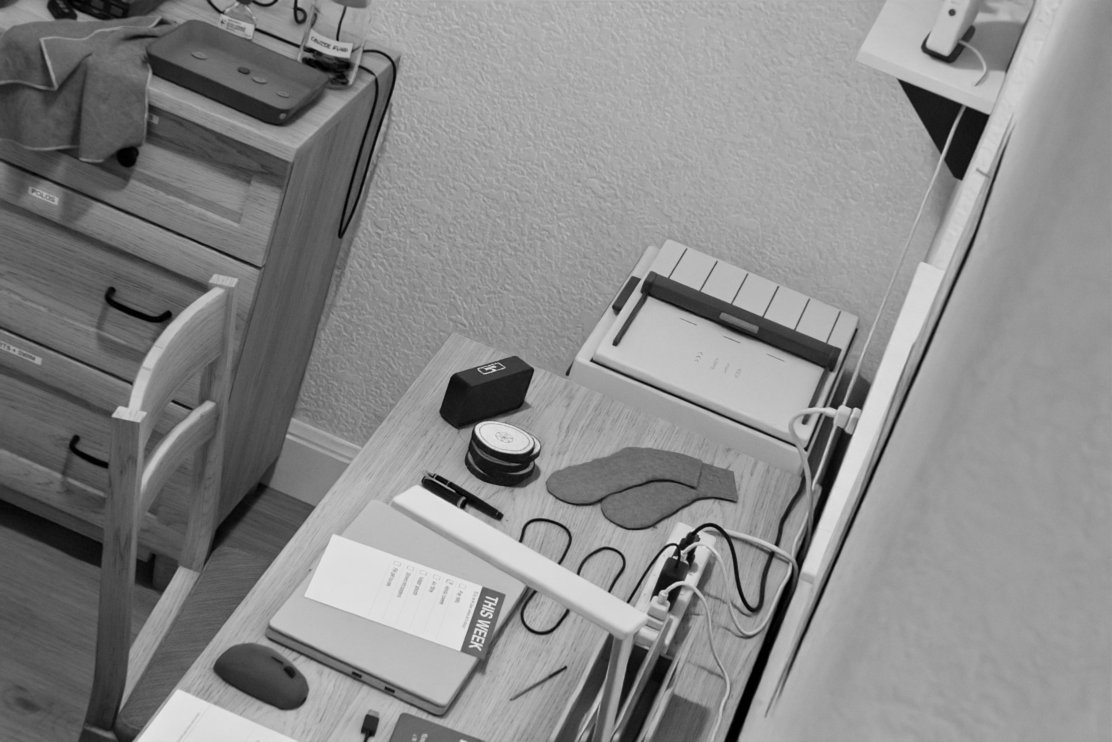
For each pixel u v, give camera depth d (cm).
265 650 265.2
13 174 372.5
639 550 311.5
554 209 401.5
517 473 314.6
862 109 380.4
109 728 305.5
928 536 114.9
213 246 368.1
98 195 369.9
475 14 391.4
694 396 348.7
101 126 359.7
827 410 314.5
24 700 368.6
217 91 358.0
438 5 392.5
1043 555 113.7
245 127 355.8
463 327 414.9
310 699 266.2
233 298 319.4
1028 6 366.9
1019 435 111.6
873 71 377.5
